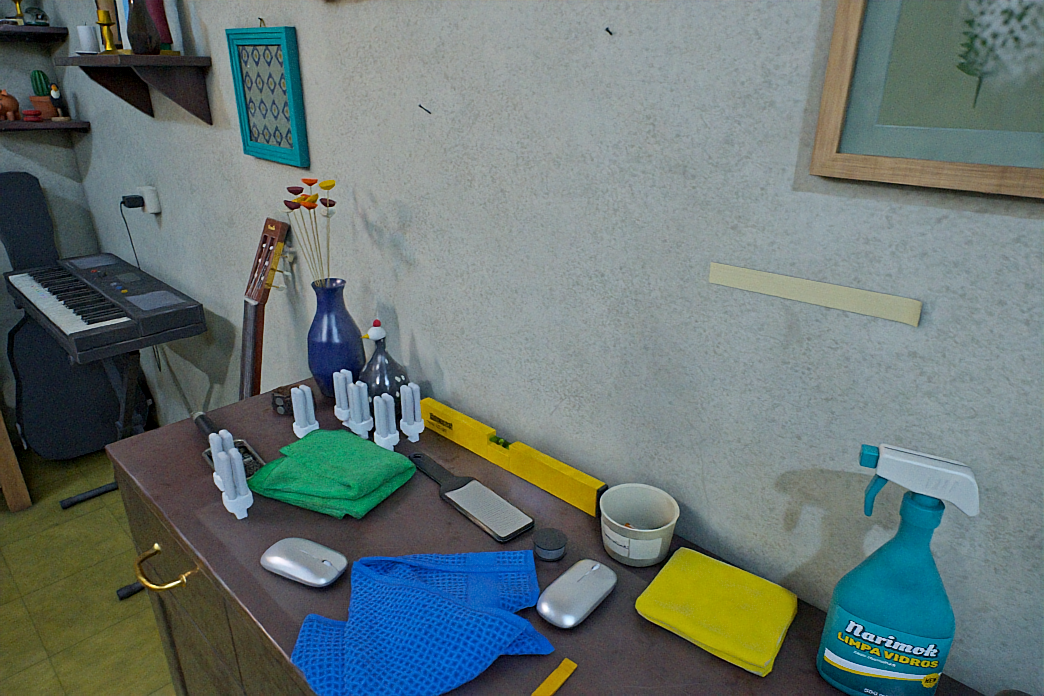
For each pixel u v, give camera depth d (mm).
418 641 681
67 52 2202
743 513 814
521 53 858
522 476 1010
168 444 1098
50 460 2512
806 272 678
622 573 821
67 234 2534
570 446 1002
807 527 758
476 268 1040
